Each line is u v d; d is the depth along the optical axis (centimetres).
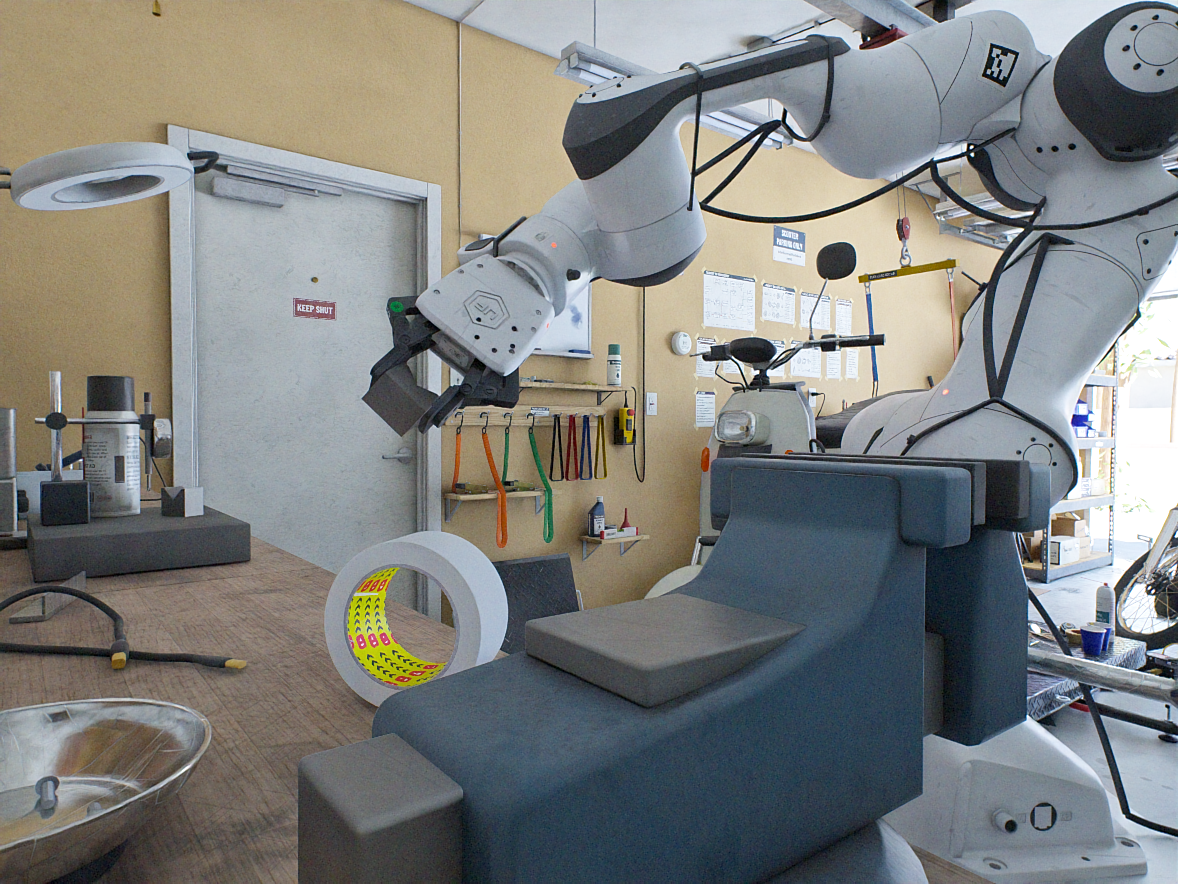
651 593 214.3
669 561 393.1
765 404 231.5
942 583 37.5
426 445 307.3
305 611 74.1
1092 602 472.3
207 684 53.4
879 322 506.1
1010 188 74.0
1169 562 425.3
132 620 70.7
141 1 243.7
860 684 29.4
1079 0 297.0
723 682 25.6
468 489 313.2
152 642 63.6
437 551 47.5
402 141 297.8
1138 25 58.4
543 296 68.8
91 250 236.9
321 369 285.9
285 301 277.3
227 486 267.0
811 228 458.4
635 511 377.7
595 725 23.1
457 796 21.0
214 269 262.7
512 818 19.8
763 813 26.0
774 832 26.3
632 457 375.6
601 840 21.6
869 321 302.6
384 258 299.8
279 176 272.2
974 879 31.0
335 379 289.2
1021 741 62.7
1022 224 65.7
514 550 334.6
